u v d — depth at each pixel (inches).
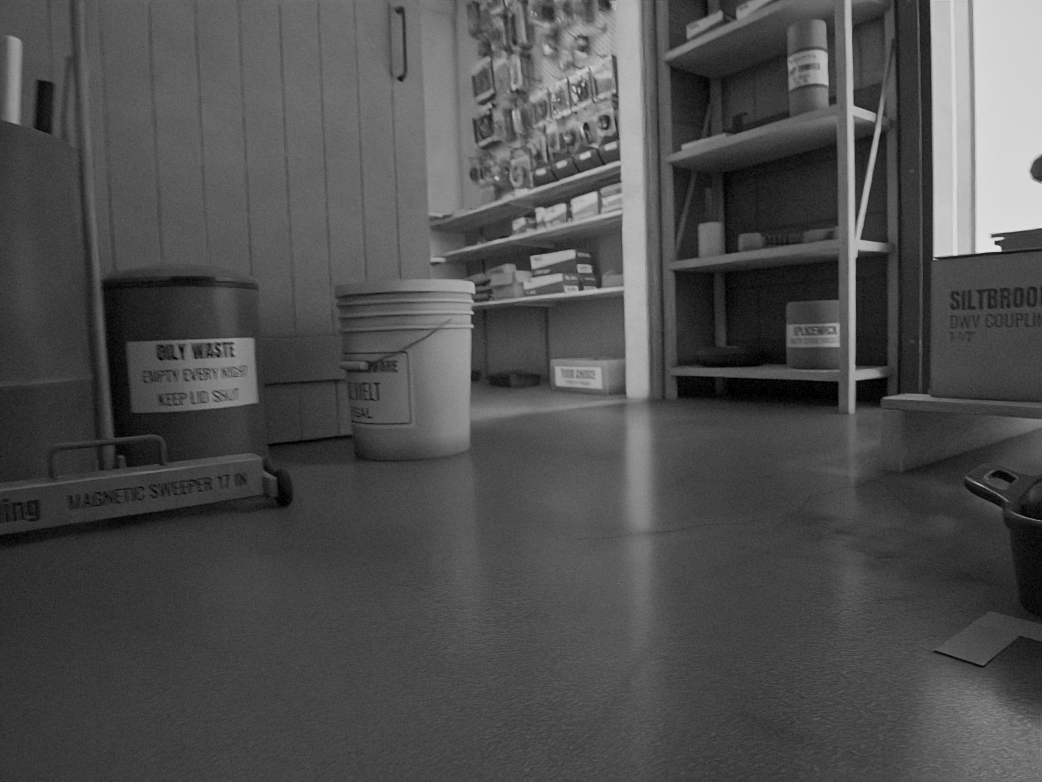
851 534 31.81
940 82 77.39
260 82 62.45
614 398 101.84
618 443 60.71
